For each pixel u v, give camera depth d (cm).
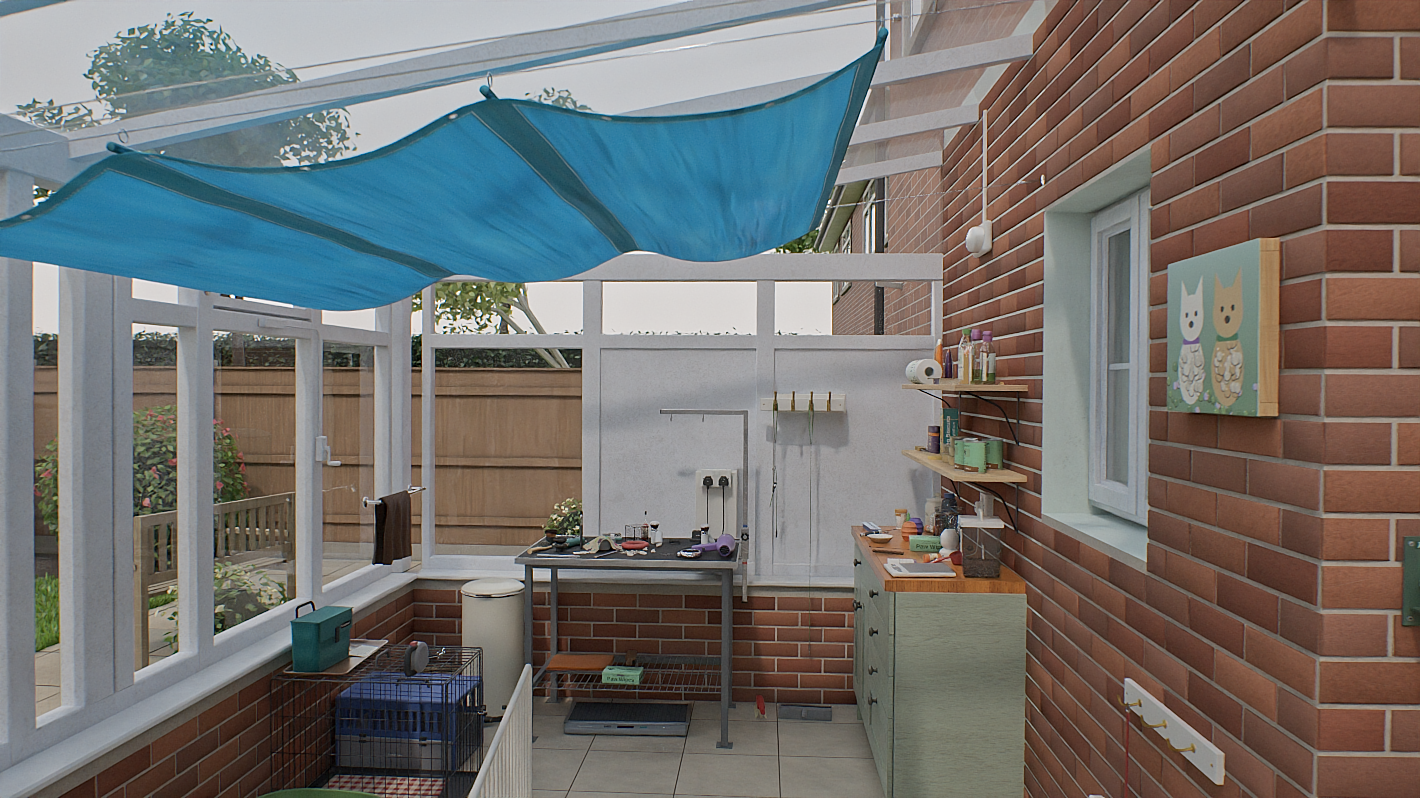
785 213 243.4
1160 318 205.7
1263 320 157.3
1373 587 144.6
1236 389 164.6
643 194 204.9
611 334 470.9
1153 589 208.3
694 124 147.6
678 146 160.3
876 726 350.8
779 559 467.8
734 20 234.1
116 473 265.2
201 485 306.5
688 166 175.3
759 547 466.7
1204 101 184.8
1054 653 280.4
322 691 368.2
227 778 301.7
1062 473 294.4
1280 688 156.2
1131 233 258.4
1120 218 266.6
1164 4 203.6
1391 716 145.0
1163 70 204.2
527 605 405.4
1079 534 259.3
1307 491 148.9
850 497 465.4
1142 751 212.9
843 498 465.6
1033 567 301.5
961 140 416.7
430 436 476.8
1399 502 144.2
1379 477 144.4
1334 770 145.3
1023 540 313.5
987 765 310.2
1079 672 256.5
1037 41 299.9
